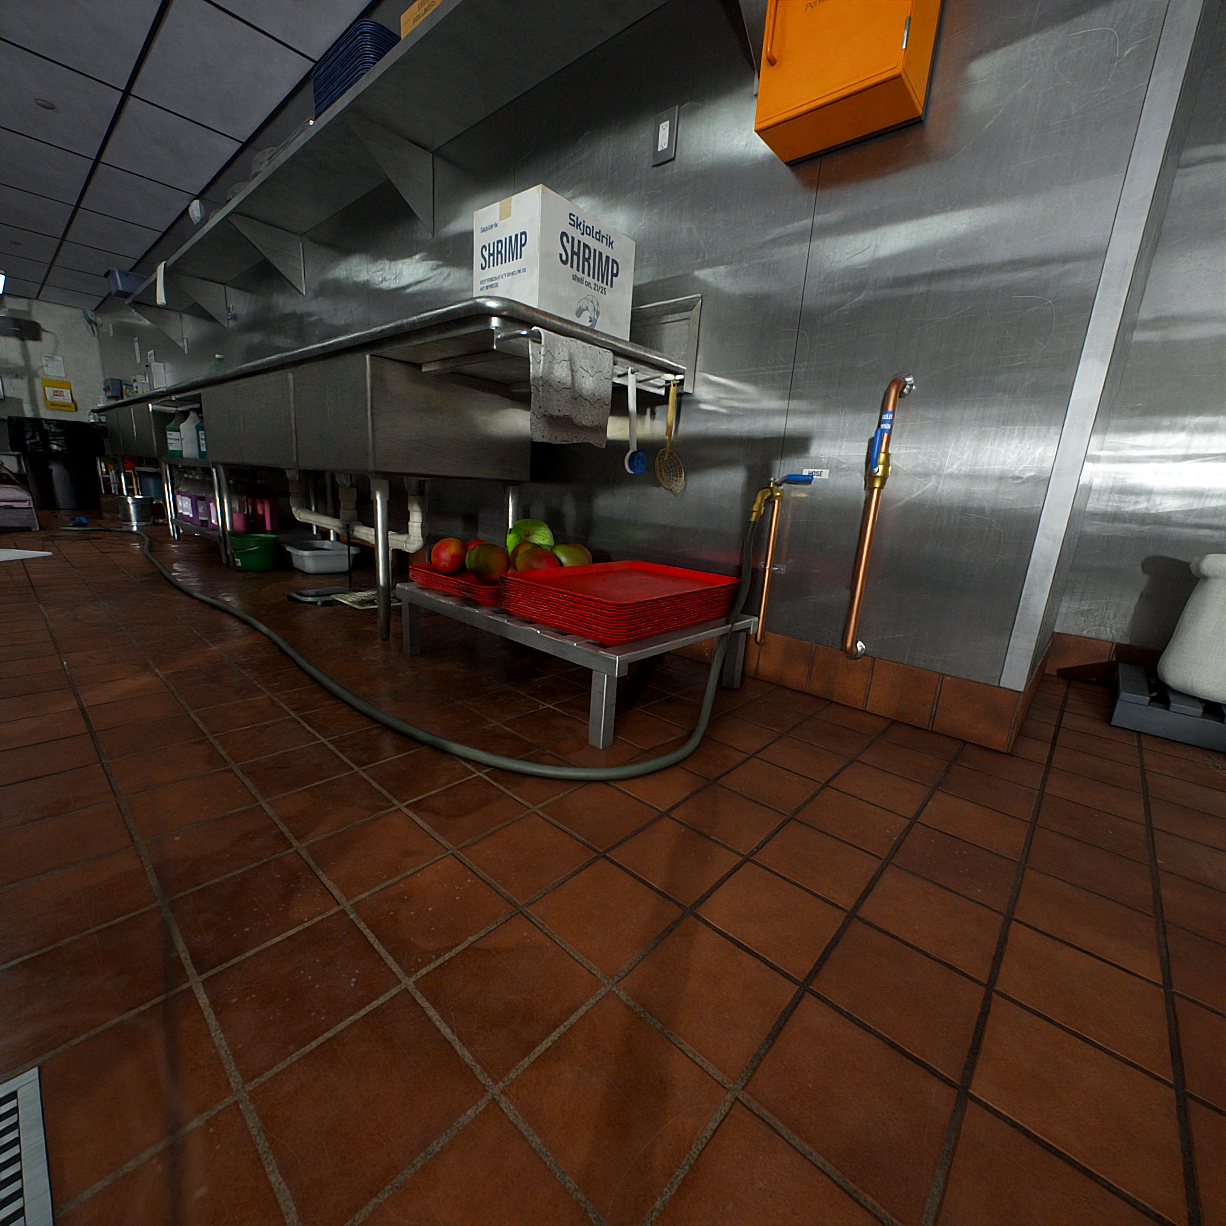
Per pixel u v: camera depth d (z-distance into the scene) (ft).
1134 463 5.598
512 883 2.511
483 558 4.914
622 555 6.483
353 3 8.274
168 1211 1.347
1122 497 5.692
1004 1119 1.670
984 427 4.000
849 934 2.342
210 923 2.189
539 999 1.959
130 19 8.852
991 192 3.795
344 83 6.733
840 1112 1.660
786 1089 1.715
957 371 4.063
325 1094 1.620
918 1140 1.600
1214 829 3.327
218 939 2.119
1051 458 3.776
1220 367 5.129
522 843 2.790
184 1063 1.678
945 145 3.929
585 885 2.528
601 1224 1.374
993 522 4.043
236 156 12.630
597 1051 1.792
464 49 5.902
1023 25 3.574
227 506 9.272
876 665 4.714
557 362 3.978
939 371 4.138
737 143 4.918
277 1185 1.409
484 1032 1.830
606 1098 1.657
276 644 5.600
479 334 4.138
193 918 2.208
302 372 6.118
